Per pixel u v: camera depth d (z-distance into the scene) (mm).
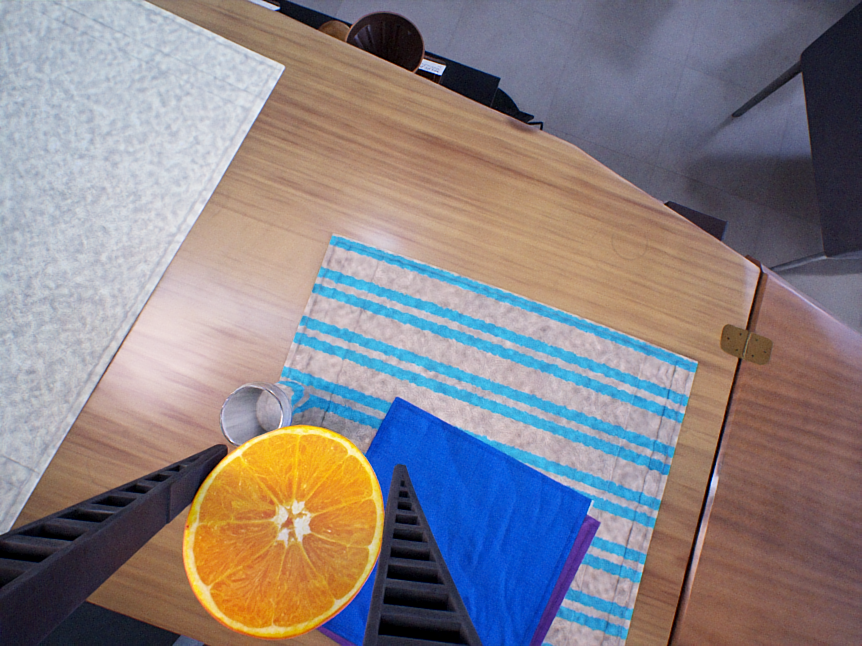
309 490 159
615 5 1676
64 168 514
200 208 516
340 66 553
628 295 531
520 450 496
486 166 545
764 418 519
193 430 486
